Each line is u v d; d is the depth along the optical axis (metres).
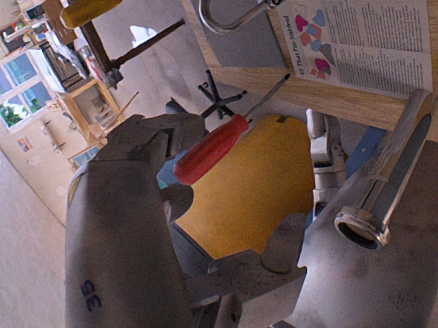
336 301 0.237
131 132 0.163
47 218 5.135
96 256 0.081
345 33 0.329
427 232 0.253
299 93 0.432
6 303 1.790
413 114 0.261
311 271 0.284
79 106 6.315
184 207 0.202
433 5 0.245
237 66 0.515
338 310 0.228
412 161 0.228
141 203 0.105
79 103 6.317
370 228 0.185
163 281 0.081
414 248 0.243
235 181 1.702
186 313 0.075
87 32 1.917
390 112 0.327
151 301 0.074
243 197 1.595
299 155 1.772
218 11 0.484
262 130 2.054
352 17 0.314
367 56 0.320
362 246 0.202
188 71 2.894
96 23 4.505
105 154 0.134
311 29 0.363
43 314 2.170
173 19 2.634
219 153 0.331
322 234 0.322
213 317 0.101
